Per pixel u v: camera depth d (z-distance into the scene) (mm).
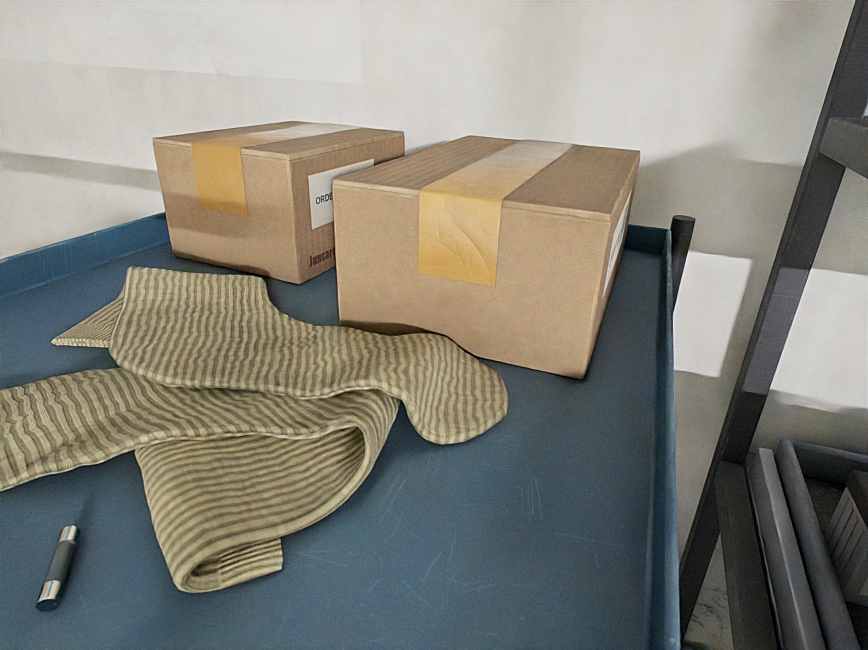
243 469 228
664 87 575
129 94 801
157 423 244
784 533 517
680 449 737
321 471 236
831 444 667
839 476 606
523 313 316
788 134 556
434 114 666
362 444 251
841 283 594
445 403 282
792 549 500
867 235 568
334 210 332
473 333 333
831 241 581
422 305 337
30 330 346
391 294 342
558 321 310
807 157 542
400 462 250
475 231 306
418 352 294
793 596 456
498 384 305
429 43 635
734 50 543
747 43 537
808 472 616
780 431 682
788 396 661
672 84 571
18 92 869
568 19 579
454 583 194
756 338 607
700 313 656
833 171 520
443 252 318
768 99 549
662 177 610
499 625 181
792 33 522
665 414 253
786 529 522
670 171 605
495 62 620
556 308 308
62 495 223
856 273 585
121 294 386
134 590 186
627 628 182
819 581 456
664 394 273
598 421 286
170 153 430
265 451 242
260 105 738
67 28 791
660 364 327
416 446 261
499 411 281
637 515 227
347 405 261
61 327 351
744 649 458
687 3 540
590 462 256
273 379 284
